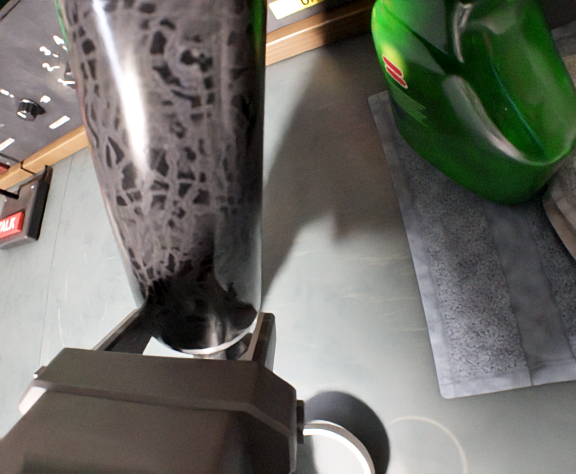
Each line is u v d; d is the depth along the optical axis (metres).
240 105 0.109
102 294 0.361
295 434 0.121
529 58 0.118
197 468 0.088
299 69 0.319
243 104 0.110
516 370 0.174
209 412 0.108
